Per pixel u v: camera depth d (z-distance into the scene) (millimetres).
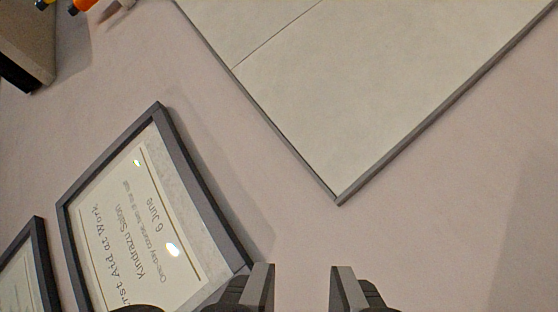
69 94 664
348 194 395
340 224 392
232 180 450
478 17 480
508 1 484
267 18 578
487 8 485
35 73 670
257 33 565
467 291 329
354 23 524
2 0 622
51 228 489
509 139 396
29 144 626
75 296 389
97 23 791
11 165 613
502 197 366
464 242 354
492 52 446
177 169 450
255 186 439
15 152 631
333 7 553
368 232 381
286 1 590
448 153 405
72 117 617
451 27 481
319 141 438
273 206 420
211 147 484
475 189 378
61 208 472
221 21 609
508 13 473
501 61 448
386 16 517
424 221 374
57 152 579
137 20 724
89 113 605
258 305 74
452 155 402
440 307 328
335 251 378
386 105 442
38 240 456
